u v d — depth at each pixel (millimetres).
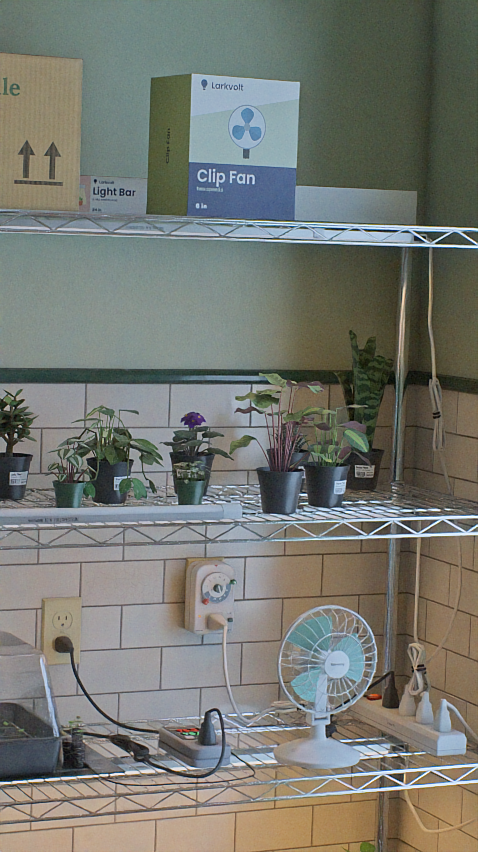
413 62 3700
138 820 3620
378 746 3489
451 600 3655
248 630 3671
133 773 3312
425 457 3735
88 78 3453
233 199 3145
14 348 3445
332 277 3675
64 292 3472
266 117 3160
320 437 3692
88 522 3041
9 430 3278
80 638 3537
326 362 3686
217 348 3597
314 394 3679
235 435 3623
